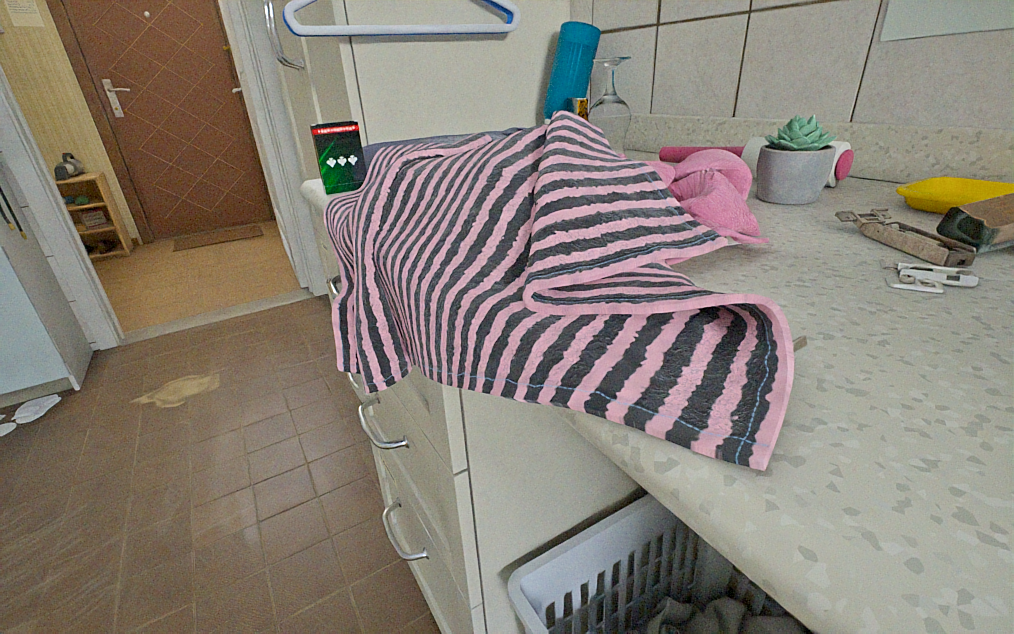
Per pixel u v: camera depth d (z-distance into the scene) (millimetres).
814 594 144
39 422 1719
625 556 718
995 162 466
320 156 642
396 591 1071
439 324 341
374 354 479
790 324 272
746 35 652
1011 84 456
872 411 203
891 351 242
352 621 1017
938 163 502
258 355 2058
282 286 2755
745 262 358
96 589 1120
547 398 234
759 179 499
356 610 1039
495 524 595
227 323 2360
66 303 2039
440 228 395
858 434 191
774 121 632
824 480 172
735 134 682
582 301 281
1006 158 459
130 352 2151
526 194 369
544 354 255
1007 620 127
